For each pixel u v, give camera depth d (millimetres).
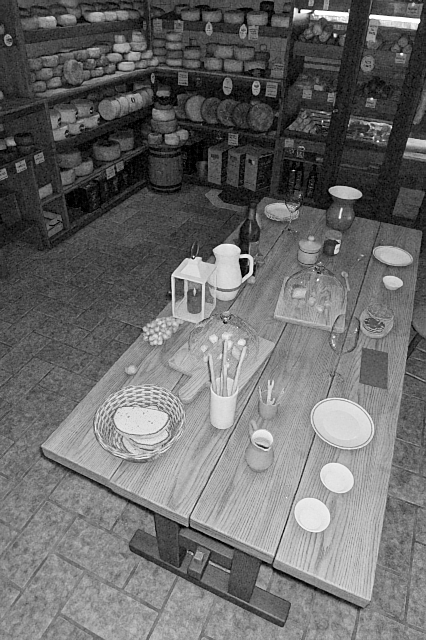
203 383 1182
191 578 1450
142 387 1099
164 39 3841
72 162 3233
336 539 879
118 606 1414
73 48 3223
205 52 4052
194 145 4175
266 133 3791
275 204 2104
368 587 806
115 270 3037
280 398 1100
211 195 4112
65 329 2522
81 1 3331
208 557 1250
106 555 1544
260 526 897
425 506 1725
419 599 1451
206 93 4278
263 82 3481
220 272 1442
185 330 1388
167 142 3733
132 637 1345
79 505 1690
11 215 3129
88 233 3449
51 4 3079
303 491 963
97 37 3618
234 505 932
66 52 3005
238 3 3694
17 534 1590
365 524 905
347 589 803
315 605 1434
